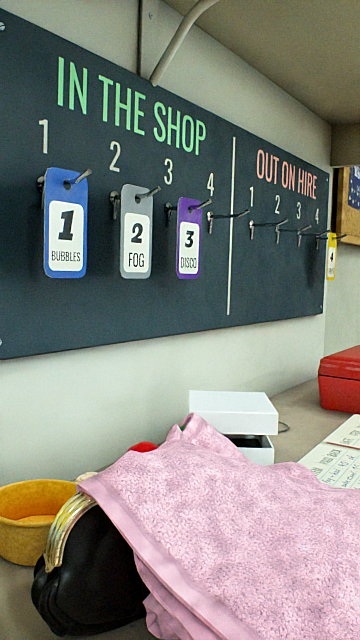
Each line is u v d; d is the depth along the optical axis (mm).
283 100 798
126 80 485
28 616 289
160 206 543
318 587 223
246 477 291
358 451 550
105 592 266
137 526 250
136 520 252
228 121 645
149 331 544
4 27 371
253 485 287
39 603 255
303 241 874
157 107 526
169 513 258
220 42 633
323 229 949
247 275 716
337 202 1081
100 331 483
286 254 819
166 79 554
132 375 546
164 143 540
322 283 966
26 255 407
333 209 1101
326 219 958
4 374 413
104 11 470
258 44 635
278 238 781
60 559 258
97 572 264
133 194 461
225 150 642
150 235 485
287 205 809
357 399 737
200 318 624
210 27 594
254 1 531
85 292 463
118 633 278
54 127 419
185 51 578
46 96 409
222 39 625
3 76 375
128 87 488
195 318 615
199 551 242
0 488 378
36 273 416
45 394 450
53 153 420
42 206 412
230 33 608
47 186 381
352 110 878
